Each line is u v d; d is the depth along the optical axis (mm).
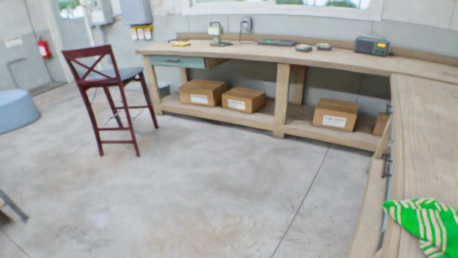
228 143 2219
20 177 1887
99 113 2938
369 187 1418
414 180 548
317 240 1305
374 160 1645
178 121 2629
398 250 392
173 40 2516
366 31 1796
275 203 1579
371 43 1705
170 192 1710
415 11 1503
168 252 1285
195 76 2916
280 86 1909
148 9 2525
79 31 3433
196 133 2395
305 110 2370
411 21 1568
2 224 1422
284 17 2031
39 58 4110
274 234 1366
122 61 3291
